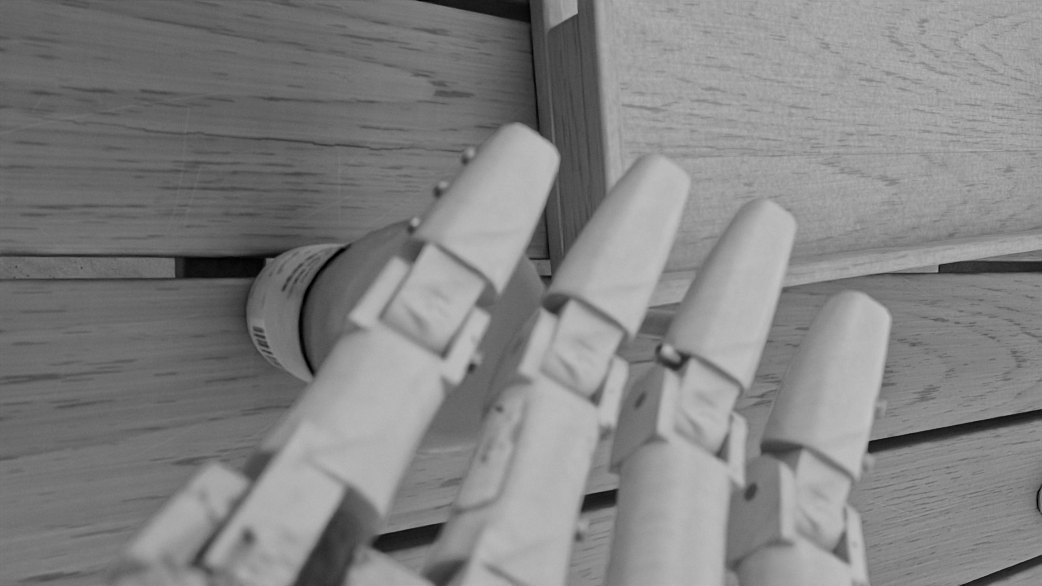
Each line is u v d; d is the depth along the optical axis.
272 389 0.205
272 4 0.202
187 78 0.192
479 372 0.117
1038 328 0.417
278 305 0.159
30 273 0.787
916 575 0.364
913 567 0.362
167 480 0.192
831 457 0.098
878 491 0.347
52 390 0.179
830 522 0.096
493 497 0.070
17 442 0.176
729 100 0.283
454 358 0.080
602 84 0.211
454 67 0.230
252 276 0.222
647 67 0.262
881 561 0.349
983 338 0.389
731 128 0.284
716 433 0.096
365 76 0.216
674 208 0.103
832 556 0.090
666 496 0.083
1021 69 0.388
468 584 0.062
